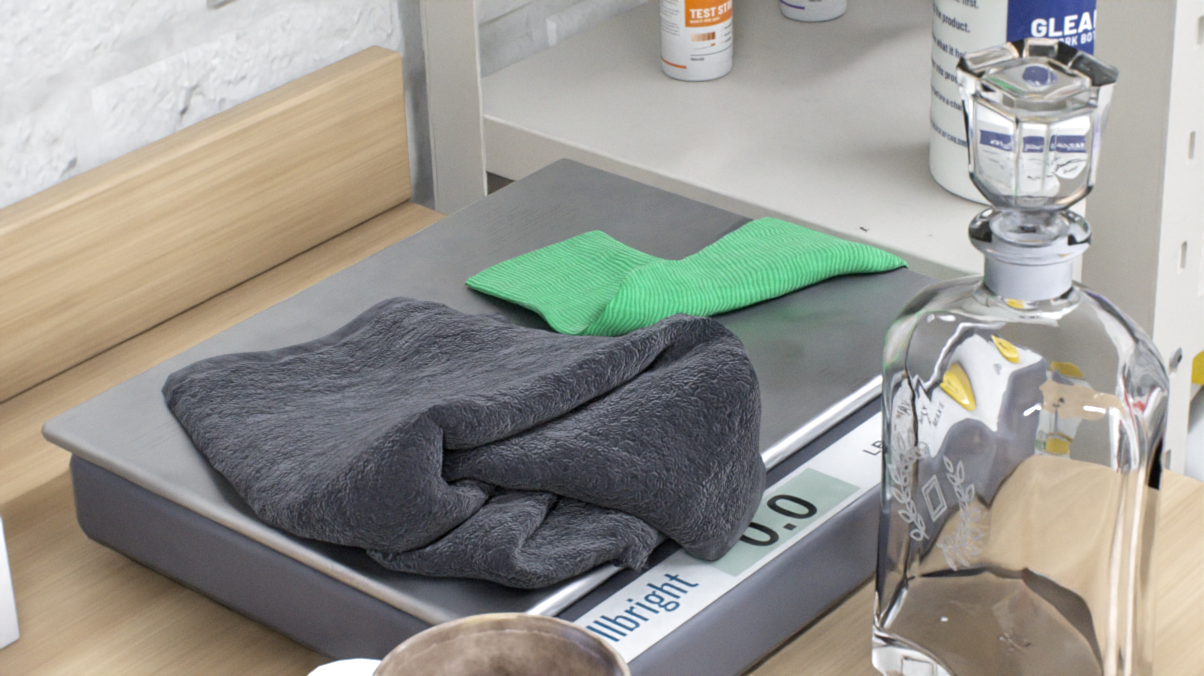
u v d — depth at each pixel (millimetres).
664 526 944
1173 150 1091
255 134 1257
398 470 913
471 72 1338
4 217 1168
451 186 1381
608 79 1383
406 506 915
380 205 1339
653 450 939
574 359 952
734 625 954
